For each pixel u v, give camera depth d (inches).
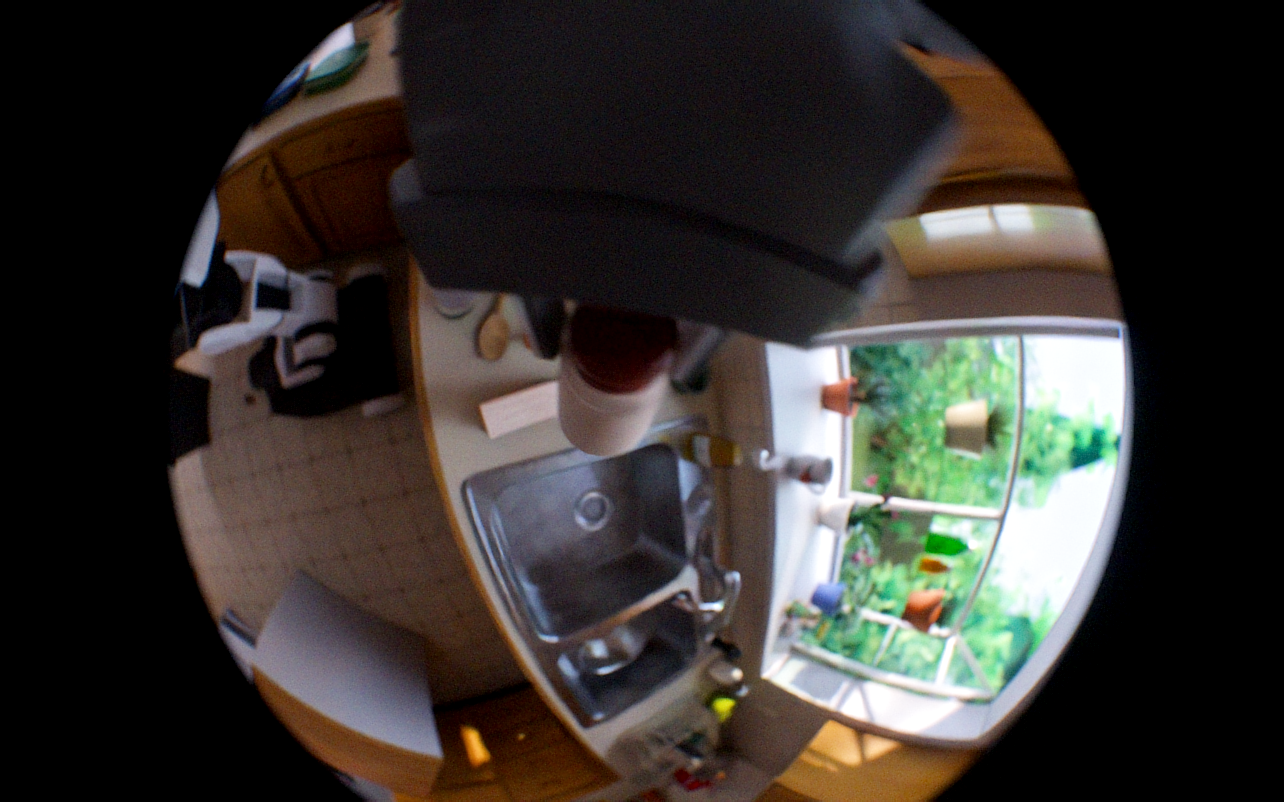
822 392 29.67
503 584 16.76
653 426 24.03
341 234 22.56
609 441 6.01
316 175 10.22
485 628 44.67
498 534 20.10
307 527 25.24
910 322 13.73
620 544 30.81
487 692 41.69
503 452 17.39
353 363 29.16
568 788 18.83
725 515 29.76
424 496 40.82
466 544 15.70
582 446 6.84
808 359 27.72
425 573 39.28
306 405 23.95
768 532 26.22
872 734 12.52
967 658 12.14
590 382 4.01
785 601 27.95
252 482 17.02
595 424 5.09
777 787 10.89
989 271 8.00
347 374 28.59
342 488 31.29
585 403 4.50
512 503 24.26
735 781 26.11
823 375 30.17
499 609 16.46
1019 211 2.20
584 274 2.00
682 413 25.92
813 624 30.64
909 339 18.29
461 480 15.75
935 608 17.87
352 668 15.65
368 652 21.58
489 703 36.95
